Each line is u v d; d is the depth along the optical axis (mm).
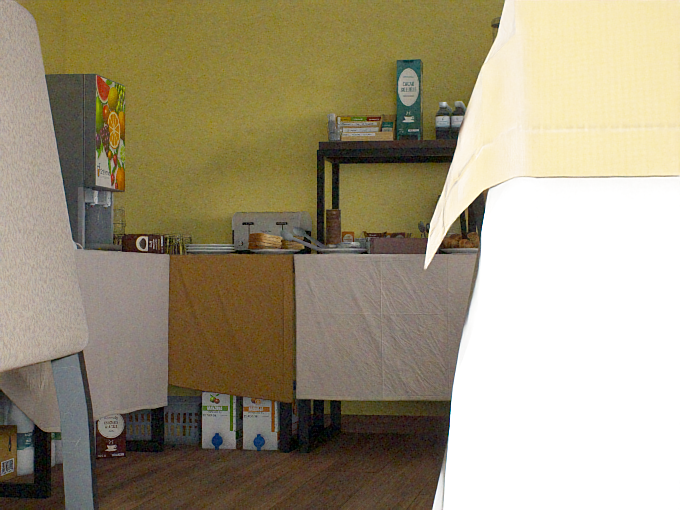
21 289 829
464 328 402
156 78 6209
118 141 5802
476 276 401
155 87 6209
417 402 5984
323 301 5277
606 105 404
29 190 894
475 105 401
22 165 886
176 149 6187
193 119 6176
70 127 5549
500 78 403
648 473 397
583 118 405
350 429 6024
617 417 402
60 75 5560
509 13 410
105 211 5875
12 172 857
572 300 408
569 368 406
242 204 6131
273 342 5313
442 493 399
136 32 6228
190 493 4304
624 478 398
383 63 6034
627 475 398
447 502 386
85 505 1011
